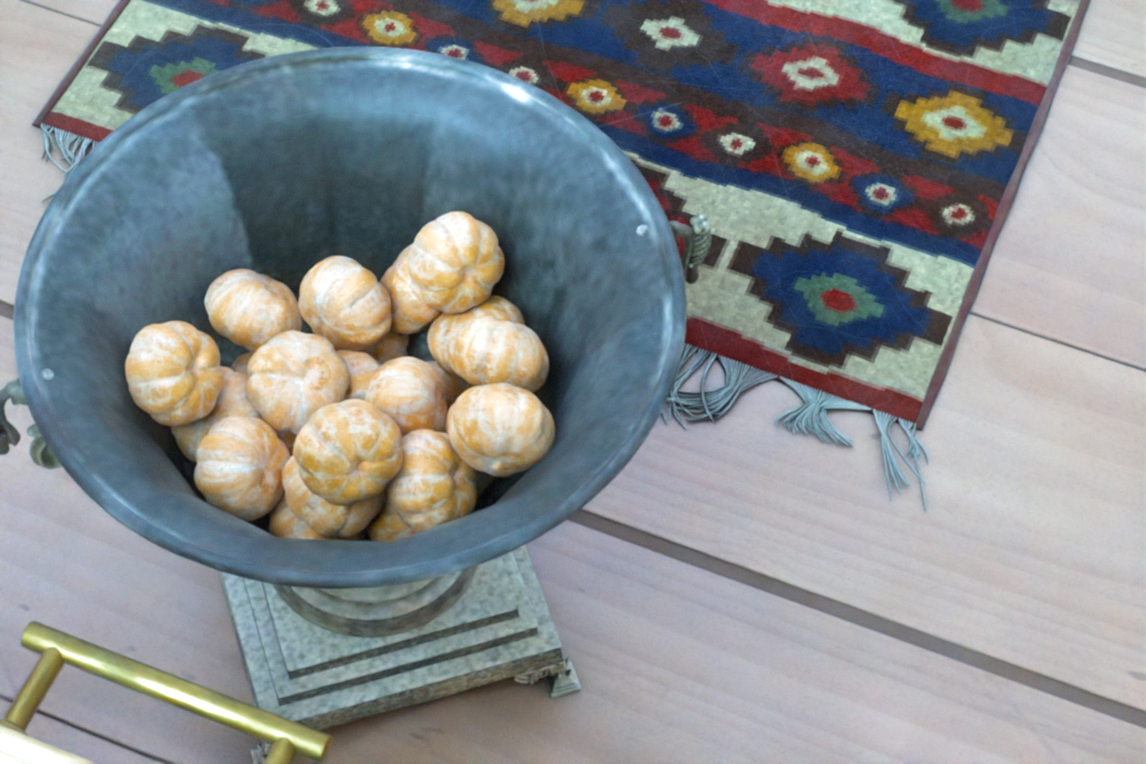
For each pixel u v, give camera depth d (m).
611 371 1.303
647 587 1.594
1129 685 1.561
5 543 1.600
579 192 1.370
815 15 1.898
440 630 1.491
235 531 1.231
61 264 1.321
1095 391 1.698
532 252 1.399
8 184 1.781
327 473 1.265
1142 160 1.826
